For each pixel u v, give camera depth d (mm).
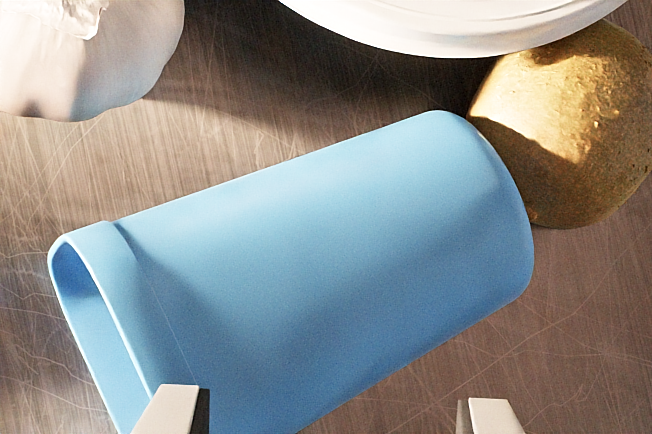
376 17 353
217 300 333
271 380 335
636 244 419
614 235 418
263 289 337
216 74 399
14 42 346
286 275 339
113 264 329
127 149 393
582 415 412
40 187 387
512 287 368
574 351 413
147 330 327
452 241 354
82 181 390
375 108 407
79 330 384
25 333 383
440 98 411
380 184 353
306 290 340
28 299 384
